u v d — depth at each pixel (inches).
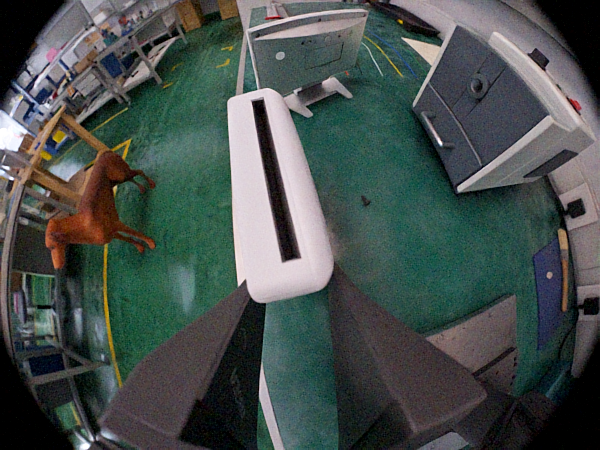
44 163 64.26
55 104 33.83
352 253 6.92
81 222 19.64
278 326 6.25
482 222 6.96
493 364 4.11
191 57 68.34
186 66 65.05
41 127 40.91
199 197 42.10
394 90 9.67
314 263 2.18
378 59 10.98
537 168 4.63
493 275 6.15
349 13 5.23
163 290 35.78
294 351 5.94
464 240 6.78
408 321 6.02
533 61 2.28
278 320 6.32
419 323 5.95
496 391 2.77
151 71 51.31
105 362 27.68
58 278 30.23
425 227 7.06
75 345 28.34
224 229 39.50
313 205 2.54
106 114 62.50
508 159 3.93
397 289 6.43
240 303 2.20
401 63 10.92
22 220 34.54
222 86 55.34
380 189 7.63
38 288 34.21
